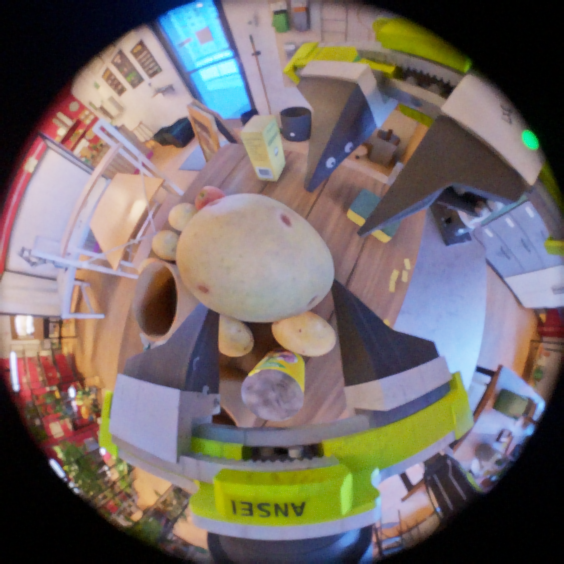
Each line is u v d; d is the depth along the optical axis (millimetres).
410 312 310
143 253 872
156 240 279
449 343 274
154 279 256
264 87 842
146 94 878
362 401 52
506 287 764
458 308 281
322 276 61
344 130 52
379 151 924
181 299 201
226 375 238
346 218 280
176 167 1671
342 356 79
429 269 313
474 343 251
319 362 253
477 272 277
